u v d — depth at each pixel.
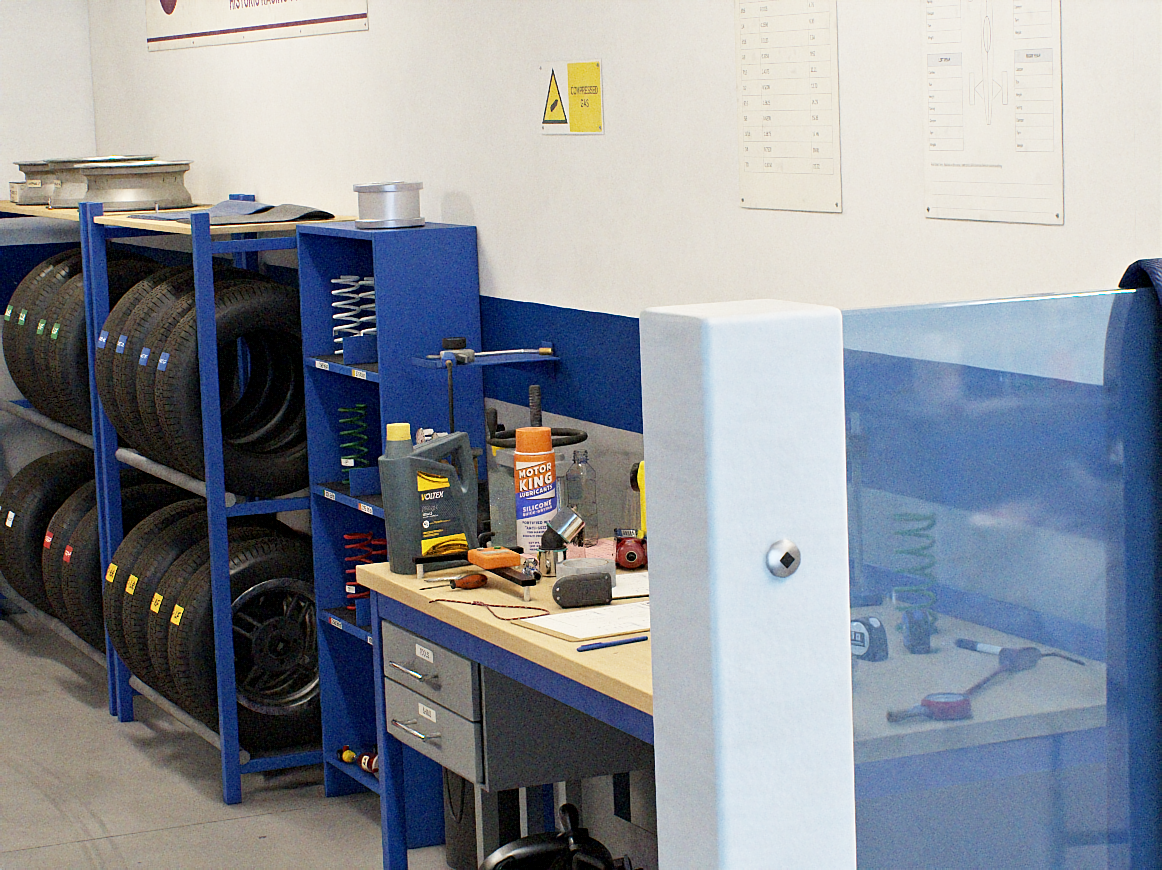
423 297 6.569
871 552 4.980
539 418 5.838
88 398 8.235
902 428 4.840
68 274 8.567
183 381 7.102
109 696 8.294
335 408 7.121
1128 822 0.631
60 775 7.573
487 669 4.975
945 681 4.219
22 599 9.530
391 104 7.081
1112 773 0.628
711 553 0.551
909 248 4.764
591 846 5.227
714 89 5.394
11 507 9.138
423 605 5.116
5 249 9.863
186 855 6.723
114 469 8.100
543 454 5.471
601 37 5.859
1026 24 4.367
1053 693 4.110
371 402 7.159
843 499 0.561
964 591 4.674
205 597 7.212
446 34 6.684
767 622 0.557
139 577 7.595
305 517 8.051
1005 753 4.000
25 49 9.819
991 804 4.675
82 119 9.927
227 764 7.175
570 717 5.052
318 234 6.890
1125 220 4.173
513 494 6.544
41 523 9.072
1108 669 0.625
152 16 9.093
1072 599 4.395
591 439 6.092
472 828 6.428
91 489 8.513
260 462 7.211
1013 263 4.467
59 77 9.878
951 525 4.716
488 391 6.634
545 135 6.181
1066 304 4.338
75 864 6.681
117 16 9.518
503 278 6.484
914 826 4.923
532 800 5.769
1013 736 3.976
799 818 0.564
